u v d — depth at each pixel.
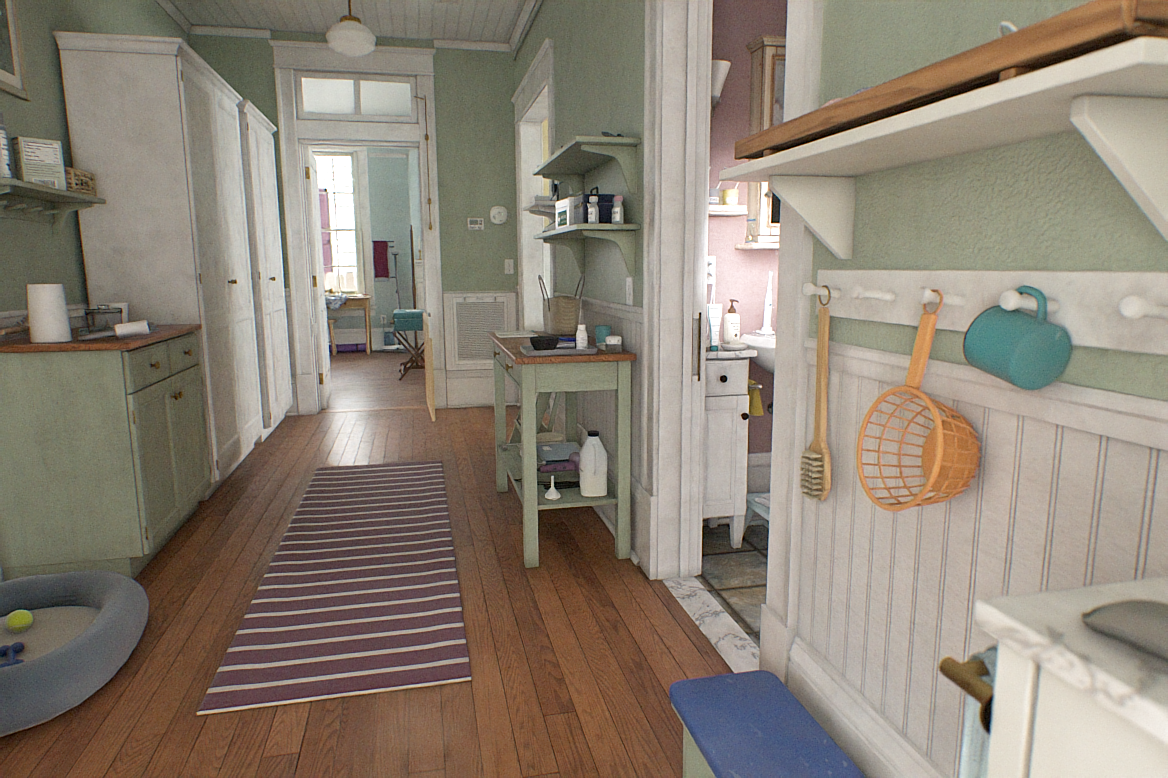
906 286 1.221
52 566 2.632
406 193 9.969
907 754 1.285
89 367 2.557
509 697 1.955
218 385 3.720
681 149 2.448
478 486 3.836
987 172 1.063
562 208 3.105
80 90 3.242
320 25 5.179
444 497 3.622
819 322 1.422
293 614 2.419
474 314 5.902
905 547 1.283
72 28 3.395
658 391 2.574
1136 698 0.453
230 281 3.974
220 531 3.205
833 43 1.432
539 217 5.649
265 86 5.339
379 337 10.168
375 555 2.910
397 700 1.945
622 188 2.910
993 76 0.796
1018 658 0.561
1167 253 0.814
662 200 2.461
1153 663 0.487
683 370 2.561
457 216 5.776
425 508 3.468
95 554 2.657
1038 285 0.962
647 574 2.709
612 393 3.199
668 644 2.223
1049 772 0.541
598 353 2.751
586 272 3.586
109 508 2.643
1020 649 0.540
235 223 4.224
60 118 3.239
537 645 2.223
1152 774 0.463
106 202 3.332
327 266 9.957
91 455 2.603
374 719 1.864
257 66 5.308
